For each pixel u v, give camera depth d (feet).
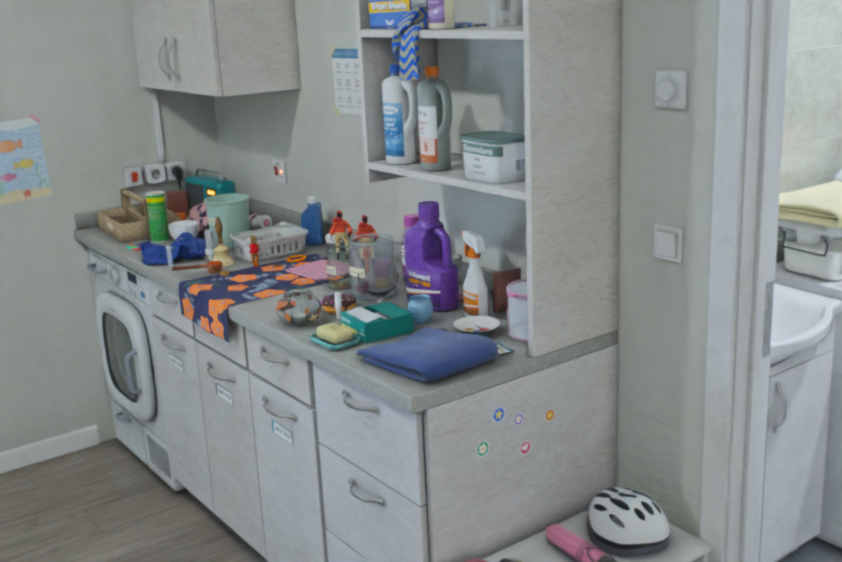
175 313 10.580
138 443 12.705
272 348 8.820
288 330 8.516
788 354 8.631
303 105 11.634
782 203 10.005
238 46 11.013
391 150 8.925
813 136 10.715
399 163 8.916
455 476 7.389
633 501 7.658
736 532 7.750
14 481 12.501
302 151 11.870
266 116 12.427
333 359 7.804
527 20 6.965
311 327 8.569
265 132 12.534
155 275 10.629
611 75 7.560
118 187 12.979
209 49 10.922
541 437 7.881
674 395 7.856
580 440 8.177
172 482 11.959
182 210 13.166
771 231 7.238
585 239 7.741
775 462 9.271
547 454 7.964
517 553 7.726
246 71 11.129
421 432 7.183
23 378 12.715
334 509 8.467
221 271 10.459
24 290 12.507
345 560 8.492
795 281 9.977
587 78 7.412
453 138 9.474
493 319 8.338
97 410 13.404
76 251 12.809
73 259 12.806
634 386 8.191
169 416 11.390
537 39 7.037
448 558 7.513
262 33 11.157
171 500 11.857
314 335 8.243
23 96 12.047
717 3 6.820
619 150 7.778
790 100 10.330
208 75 11.074
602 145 7.651
